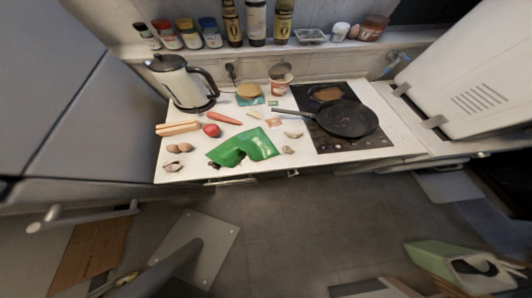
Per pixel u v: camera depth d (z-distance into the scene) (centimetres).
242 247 104.0
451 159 69.1
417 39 59.7
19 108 25.5
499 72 40.5
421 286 94.0
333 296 85.3
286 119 59.2
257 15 45.2
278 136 54.9
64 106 31.7
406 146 53.1
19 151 24.6
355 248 104.3
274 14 47.8
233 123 55.7
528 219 107.0
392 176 131.9
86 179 33.6
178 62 43.1
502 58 39.7
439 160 70.0
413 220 113.8
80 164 32.7
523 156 104.5
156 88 66.5
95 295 80.8
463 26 45.4
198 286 92.4
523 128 49.2
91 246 87.5
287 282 94.6
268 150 49.6
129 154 45.7
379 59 65.9
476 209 118.3
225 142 48.9
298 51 56.0
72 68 34.5
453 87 50.0
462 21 45.5
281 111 52.8
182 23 45.2
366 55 62.3
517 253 103.4
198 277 94.6
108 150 39.4
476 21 42.8
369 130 53.4
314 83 70.3
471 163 135.1
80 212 87.3
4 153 23.1
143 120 54.3
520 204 109.4
